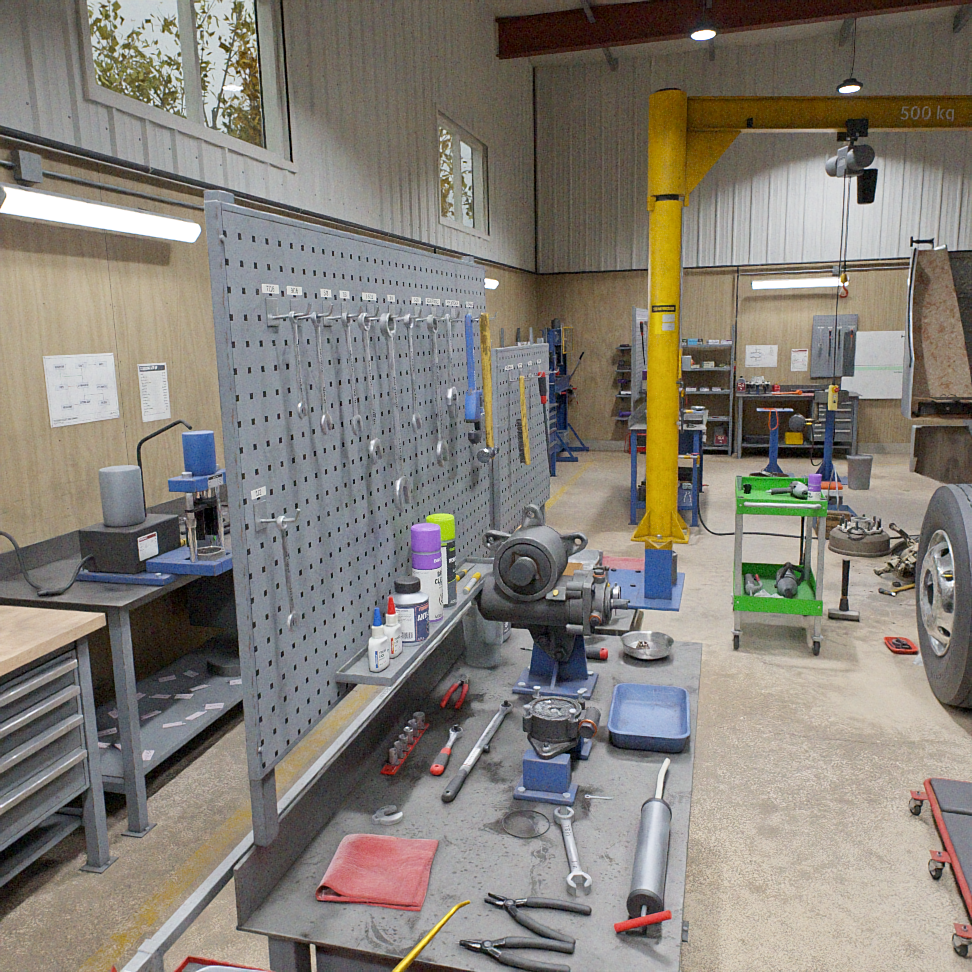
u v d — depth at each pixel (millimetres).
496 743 1912
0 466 3339
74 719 2792
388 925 1339
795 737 3785
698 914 2670
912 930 2588
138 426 4110
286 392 1359
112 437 3938
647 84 11718
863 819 3159
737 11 9468
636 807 1648
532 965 1235
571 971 1236
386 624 1660
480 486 2463
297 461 1399
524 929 1323
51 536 3599
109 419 3916
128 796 3152
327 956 1426
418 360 1939
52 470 3595
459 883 1435
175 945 2593
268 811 1379
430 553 1817
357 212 6505
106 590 3144
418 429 1950
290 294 1363
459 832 1579
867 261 11350
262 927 1343
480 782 1750
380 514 1745
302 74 5630
